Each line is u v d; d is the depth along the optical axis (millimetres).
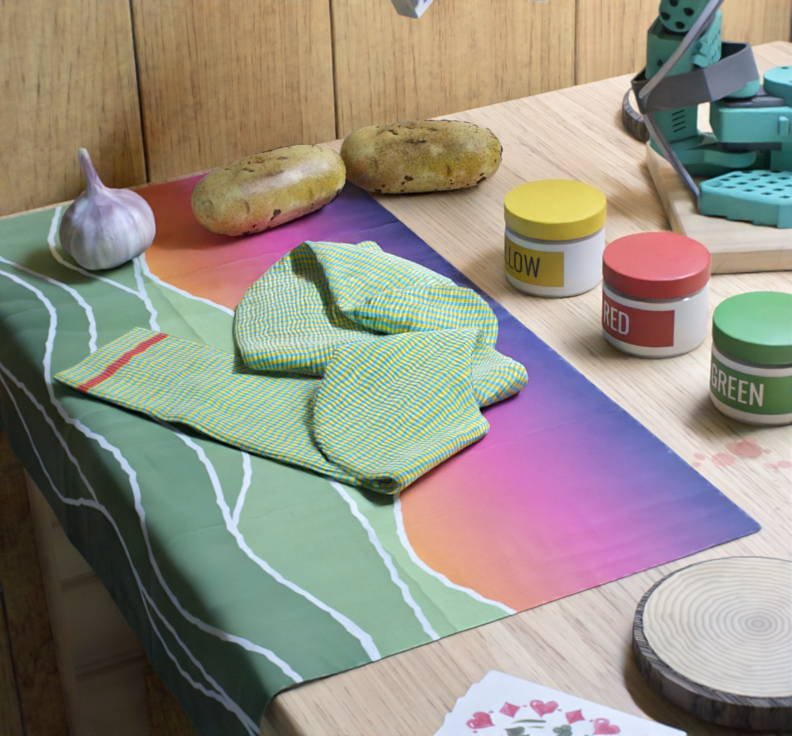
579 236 1131
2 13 1240
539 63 1435
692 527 950
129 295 1165
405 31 1374
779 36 1521
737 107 1188
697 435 1021
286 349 1074
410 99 1400
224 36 1315
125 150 1319
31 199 1304
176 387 1066
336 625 895
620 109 1379
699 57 1165
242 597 910
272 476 999
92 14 1267
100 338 1124
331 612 903
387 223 1237
